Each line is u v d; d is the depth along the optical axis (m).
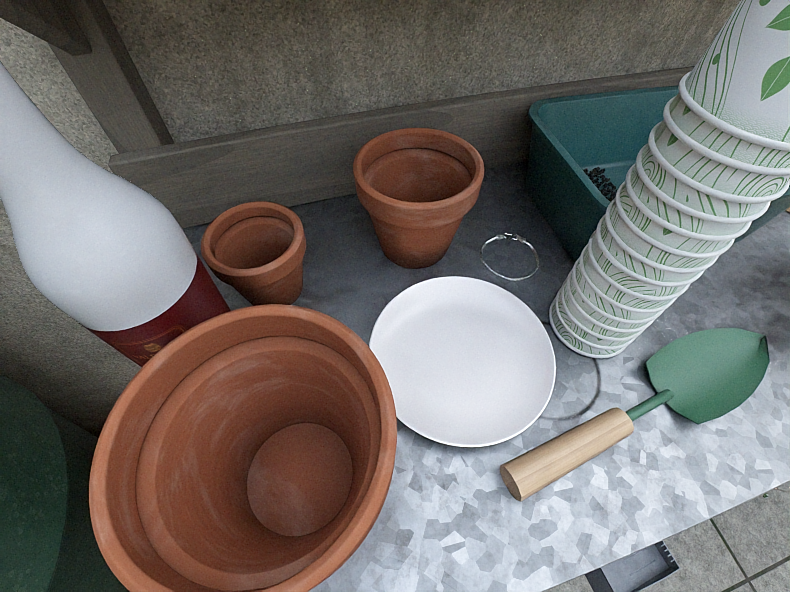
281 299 0.368
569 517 0.281
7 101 0.142
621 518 0.280
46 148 0.160
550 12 0.450
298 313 0.224
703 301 0.393
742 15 0.164
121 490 0.181
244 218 0.363
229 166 0.406
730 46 0.170
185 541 0.191
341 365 0.238
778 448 0.307
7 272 0.516
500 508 0.285
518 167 0.519
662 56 0.543
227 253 0.357
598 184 0.486
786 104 0.160
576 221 0.389
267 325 0.234
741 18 0.164
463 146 0.367
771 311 0.386
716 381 0.338
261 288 0.336
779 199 0.360
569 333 0.349
